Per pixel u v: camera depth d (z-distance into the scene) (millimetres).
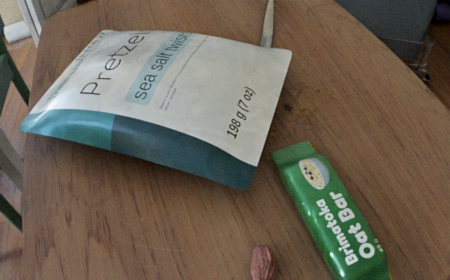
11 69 828
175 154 225
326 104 288
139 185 248
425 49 1127
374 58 327
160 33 293
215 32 367
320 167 223
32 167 264
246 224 224
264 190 239
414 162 244
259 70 272
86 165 262
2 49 774
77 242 220
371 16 1068
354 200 229
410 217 215
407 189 230
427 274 188
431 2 968
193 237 220
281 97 296
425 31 1075
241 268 205
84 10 436
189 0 421
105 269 207
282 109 287
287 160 242
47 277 203
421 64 1179
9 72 813
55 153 272
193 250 214
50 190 249
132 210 235
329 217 200
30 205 240
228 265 207
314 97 294
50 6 1443
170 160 227
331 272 191
